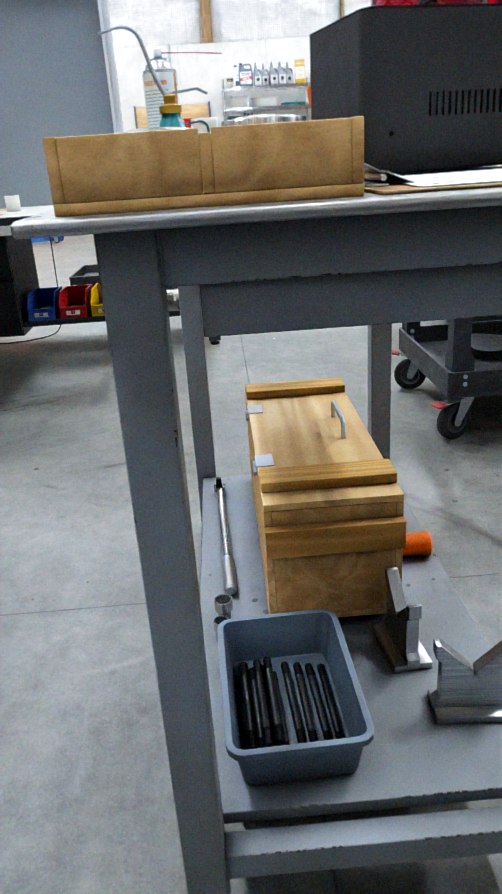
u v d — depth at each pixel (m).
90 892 0.955
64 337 4.099
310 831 0.864
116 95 3.083
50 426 2.696
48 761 1.171
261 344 3.661
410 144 0.789
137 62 9.668
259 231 0.567
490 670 0.971
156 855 1.000
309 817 1.041
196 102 9.895
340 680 1.031
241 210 0.506
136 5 9.513
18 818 1.071
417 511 1.889
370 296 0.611
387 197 0.510
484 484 2.013
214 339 3.708
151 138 0.508
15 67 3.051
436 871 0.952
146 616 1.528
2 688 1.344
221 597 1.238
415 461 2.188
